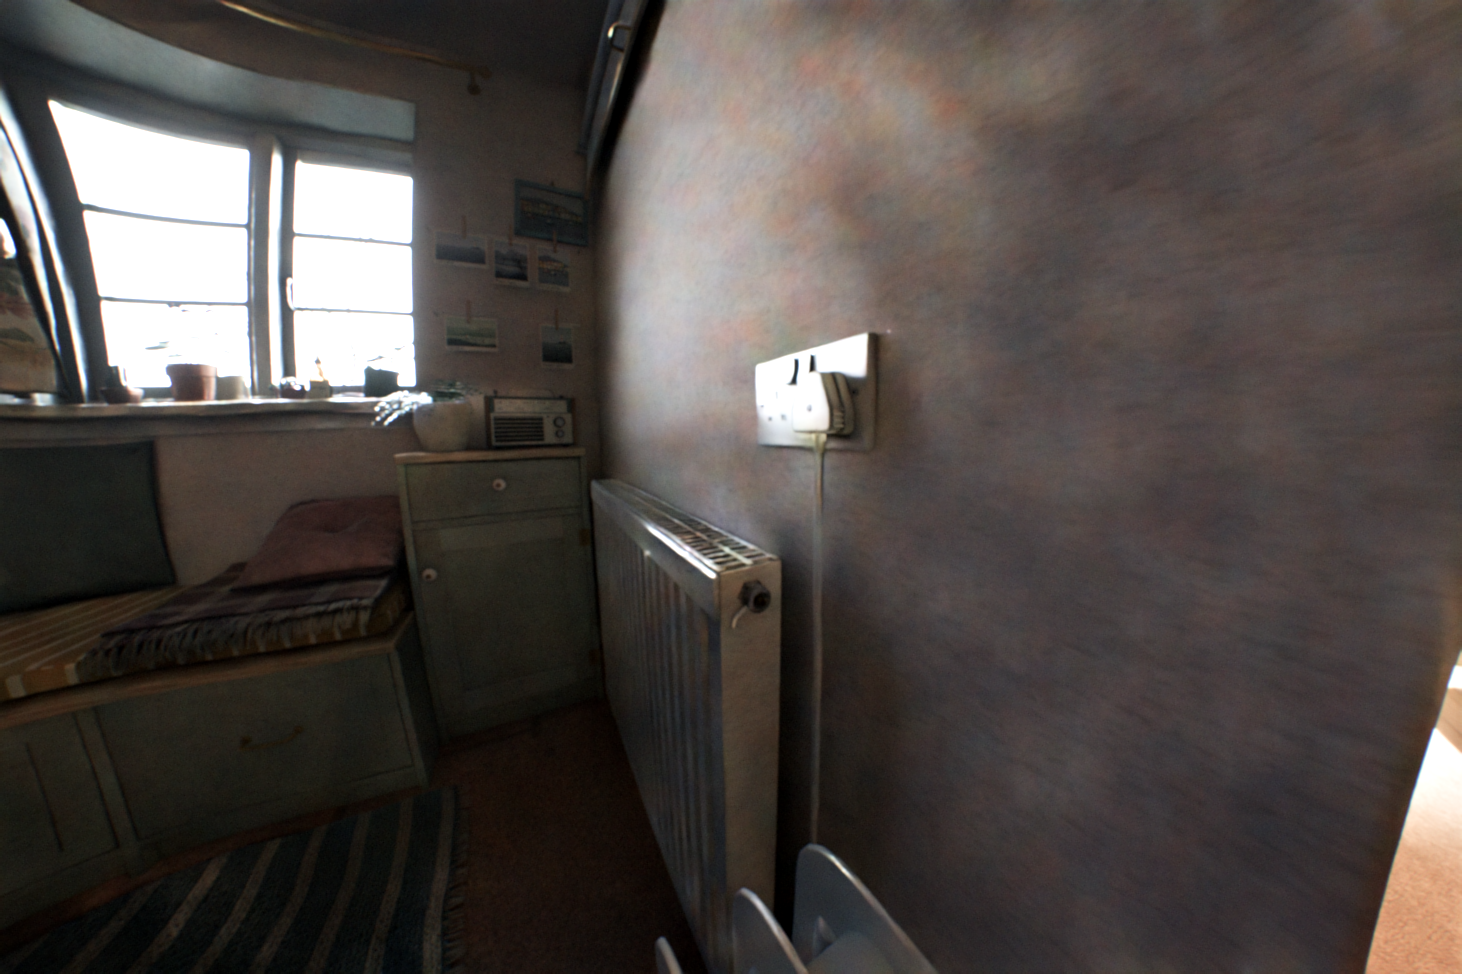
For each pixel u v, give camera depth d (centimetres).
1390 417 8.4
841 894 17.5
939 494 22.6
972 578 21.0
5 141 59.8
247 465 87.5
